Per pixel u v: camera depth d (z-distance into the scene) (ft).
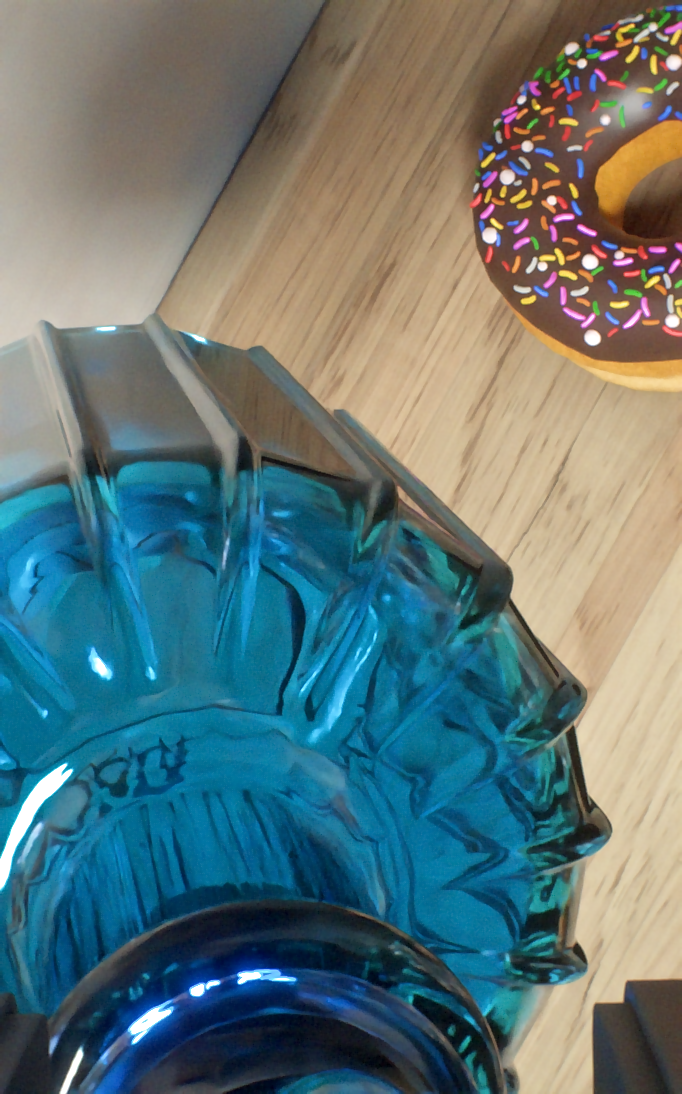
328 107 2.006
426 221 2.163
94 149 1.883
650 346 1.897
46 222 1.877
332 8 2.022
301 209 2.042
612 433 2.034
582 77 1.949
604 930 1.941
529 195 1.936
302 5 2.017
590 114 1.944
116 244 1.963
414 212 2.170
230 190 2.029
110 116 1.880
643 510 2.006
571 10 2.143
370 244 2.159
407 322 2.149
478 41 2.147
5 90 1.768
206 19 1.921
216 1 1.921
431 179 2.170
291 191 2.017
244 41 1.975
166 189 1.983
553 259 1.919
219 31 1.942
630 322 1.889
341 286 2.152
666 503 1.998
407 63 2.069
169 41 1.896
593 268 1.911
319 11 2.041
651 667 1.972
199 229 2.047
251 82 2.010
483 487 2.078
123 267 1.985
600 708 1.984
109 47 1.841
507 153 1.953
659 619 1.978
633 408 2.030
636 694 1.973
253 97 2.022
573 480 2.041
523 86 2.008
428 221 2.162
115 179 1.922
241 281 2.019
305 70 2.021
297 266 2.078
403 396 2.134
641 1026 0.423
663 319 1.880
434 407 2.117
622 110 1.942
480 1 2.118
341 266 2.136
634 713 1.970
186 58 1.924
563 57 1.978
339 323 2.180
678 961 1.907
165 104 1.930
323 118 2.007
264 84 2.026
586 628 2.006
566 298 1.918
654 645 1.975
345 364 2.168
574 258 1.916
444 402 2.114
